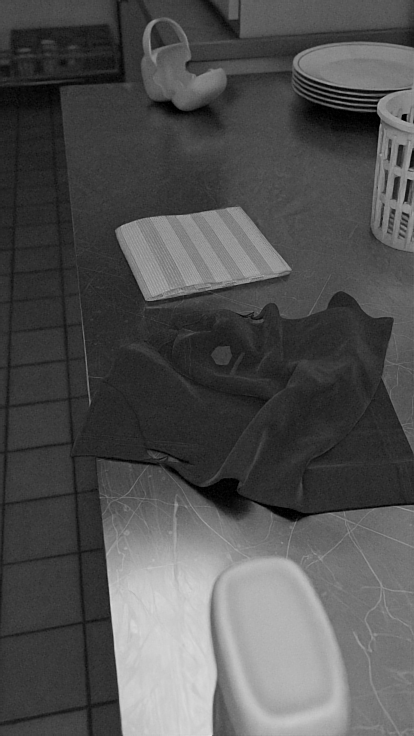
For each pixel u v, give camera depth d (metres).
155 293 0.659
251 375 0.574
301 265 0.710
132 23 1.878
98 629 1.331
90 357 0.600
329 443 0.499
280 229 0.767
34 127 3.274
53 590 1.396
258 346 0.602
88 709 1.216
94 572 1.427
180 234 0.737
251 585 0.265
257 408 0.545
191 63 1.207
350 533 0.457
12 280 2.268
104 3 3.585
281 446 0.507
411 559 0.441
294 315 0.644
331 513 0.470
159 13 1.330
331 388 0.521
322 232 0.761
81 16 3.603
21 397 1.835
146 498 0.481
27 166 2.941
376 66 1.084
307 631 0.251
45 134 3.207
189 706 0.372
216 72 1.007
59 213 2.618
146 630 0.406
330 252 0.729
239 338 0.579
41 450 1.689
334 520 0.465
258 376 0.567
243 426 0.528
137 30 1.774
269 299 0.664
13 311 2.134
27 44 3.379
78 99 1.088
